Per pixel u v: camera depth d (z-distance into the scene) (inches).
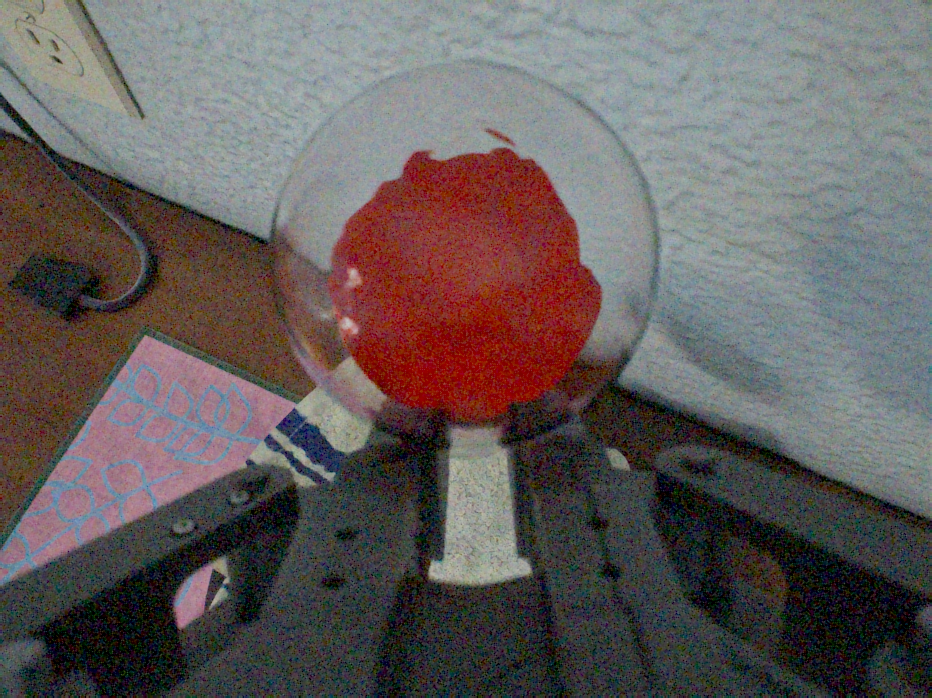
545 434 4.57
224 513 3.68
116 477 14.74
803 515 3.36
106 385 15.53
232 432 15.20
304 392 15.65
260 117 12.60
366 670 2.09
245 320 16.29
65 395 15.45
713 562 3.87
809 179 8.54
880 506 15.03
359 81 10.57
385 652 2.32
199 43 11.42
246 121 12.92
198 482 14.76
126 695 3.20
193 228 17.20
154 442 15.06
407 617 2.85
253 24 10.44
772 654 3.51
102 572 3.19
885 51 6.74
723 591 3.96
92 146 16.89
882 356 10.94
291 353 16.00
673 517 3.84
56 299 15.92
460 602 2.92
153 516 3.68
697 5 7.19
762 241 9.86
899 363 10.90
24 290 16.09
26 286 16.14
